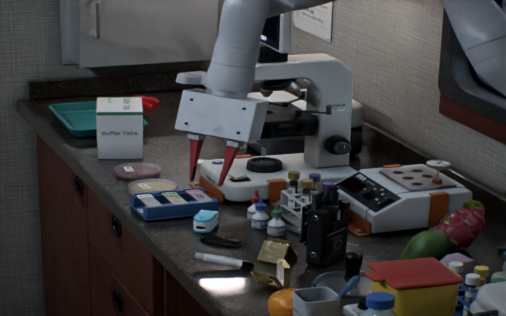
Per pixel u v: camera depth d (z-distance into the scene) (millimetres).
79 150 3011
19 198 3546
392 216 2504
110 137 2930
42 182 3443
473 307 1834
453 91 2711
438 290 1886
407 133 2939
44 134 3180
